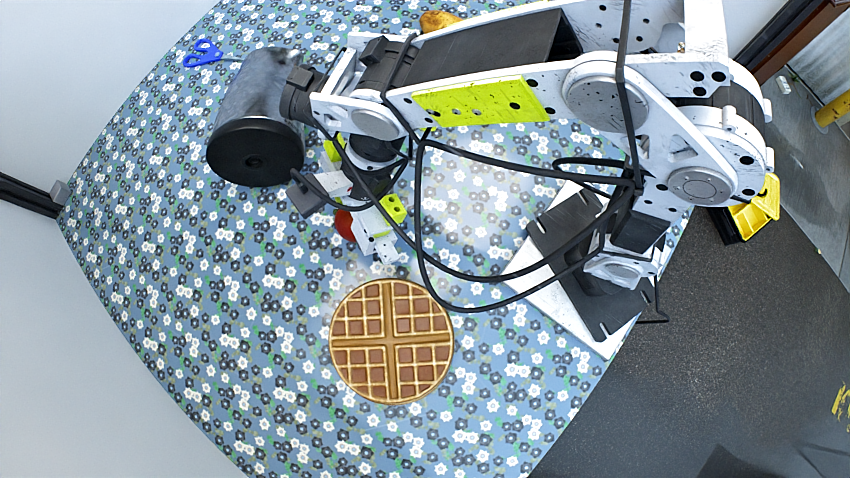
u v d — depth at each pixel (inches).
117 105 25.25
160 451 15.43
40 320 14.37
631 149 7.34
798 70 61.96
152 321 21.67
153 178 23.99
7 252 14.85
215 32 26.96
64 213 23.56
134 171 24.17
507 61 7.84
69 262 21.43
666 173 7.83
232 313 21.85
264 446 20.03
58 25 15.76
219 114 19.04
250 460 19.79
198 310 21.88
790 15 17.16
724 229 52.63
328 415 20.54
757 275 52.93
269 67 20.70
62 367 13.63
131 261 22.60
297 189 15.21
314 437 20.23
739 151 6.18
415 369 19.70
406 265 22.46
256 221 23.13
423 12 26.70
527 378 20.95
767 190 49.93
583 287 20.69
